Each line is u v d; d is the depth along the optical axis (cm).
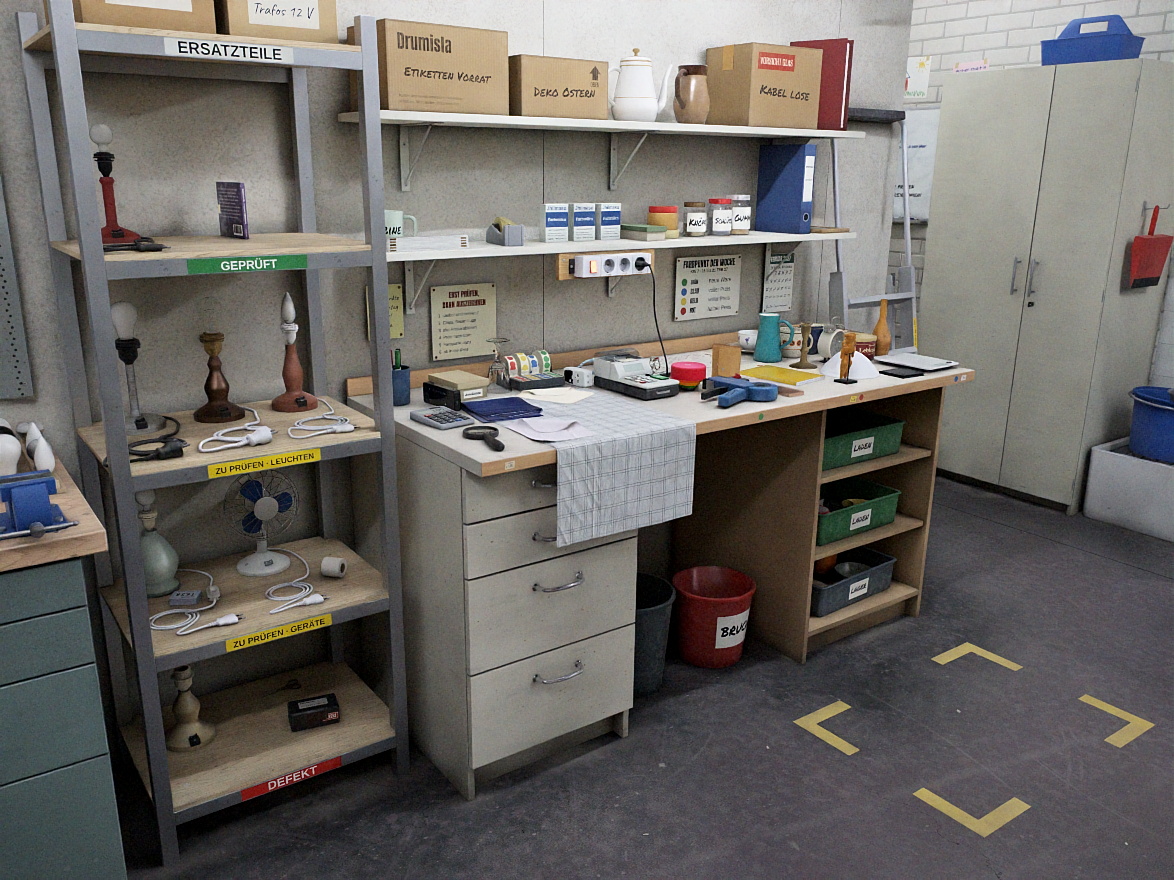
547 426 230.2
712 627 296.6
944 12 510.1
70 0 166.7
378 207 207.6
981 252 453.0
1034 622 335.5
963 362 469.6
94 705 172.5
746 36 316.3
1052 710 280.8
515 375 275.6
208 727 238.4
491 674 230.1
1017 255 438.9
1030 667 305.1
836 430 339.0
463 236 249.6
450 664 234.1
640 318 317.8
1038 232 429.3
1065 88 410.2
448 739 242.1
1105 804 239.3
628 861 217.9
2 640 161.2
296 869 214.3
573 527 223.4
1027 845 224.5
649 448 231.8
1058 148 416.5
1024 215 433.4
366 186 206.1
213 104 227.1
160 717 205.7
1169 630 330.8
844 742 264.0
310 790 241.3
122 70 211.8
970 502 456.3
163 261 185.1
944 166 461.7
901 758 257.1
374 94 201.4
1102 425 437.9
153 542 226.6
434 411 239.9
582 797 239.8
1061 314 426.6
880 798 240.7
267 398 251.1
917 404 323.8
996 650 315.6
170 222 227.6
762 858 219.3
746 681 294.9
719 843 224.0
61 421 223.9
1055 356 431.7
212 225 233.3
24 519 155.5
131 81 216.1
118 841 181.0
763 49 291.0
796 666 304.1
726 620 295.9
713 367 283.7
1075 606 348.3
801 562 298.5
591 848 221.9
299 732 241.2
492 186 274.9
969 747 262.4
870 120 355.2
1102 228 406.7
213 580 237.1
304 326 252.4
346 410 239.3
